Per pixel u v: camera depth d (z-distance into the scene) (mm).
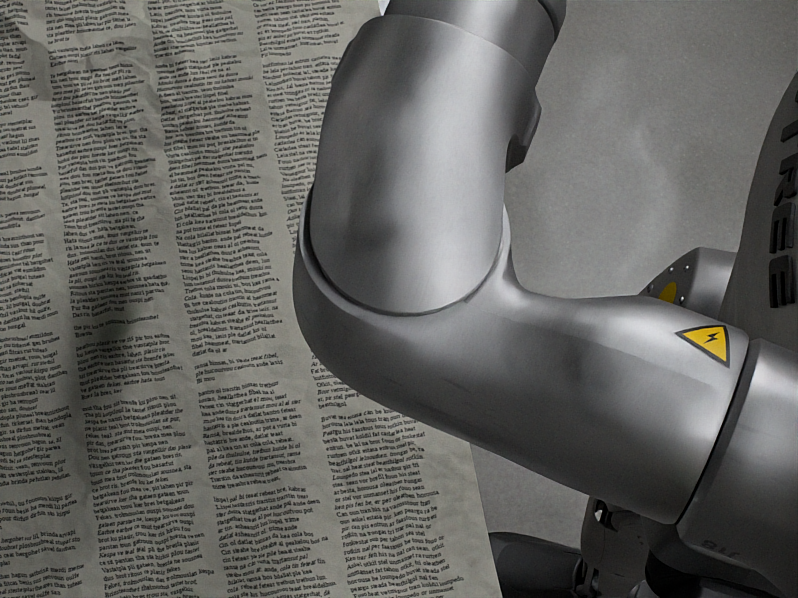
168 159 765
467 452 710
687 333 490
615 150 1814
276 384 720
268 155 768
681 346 487
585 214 1779
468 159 511
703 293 965
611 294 1740
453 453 710
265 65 789
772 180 606
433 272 495
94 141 768
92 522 691
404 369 498
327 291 501
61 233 746
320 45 795
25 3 789
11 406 711
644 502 493
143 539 688
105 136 769
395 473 705
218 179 761
